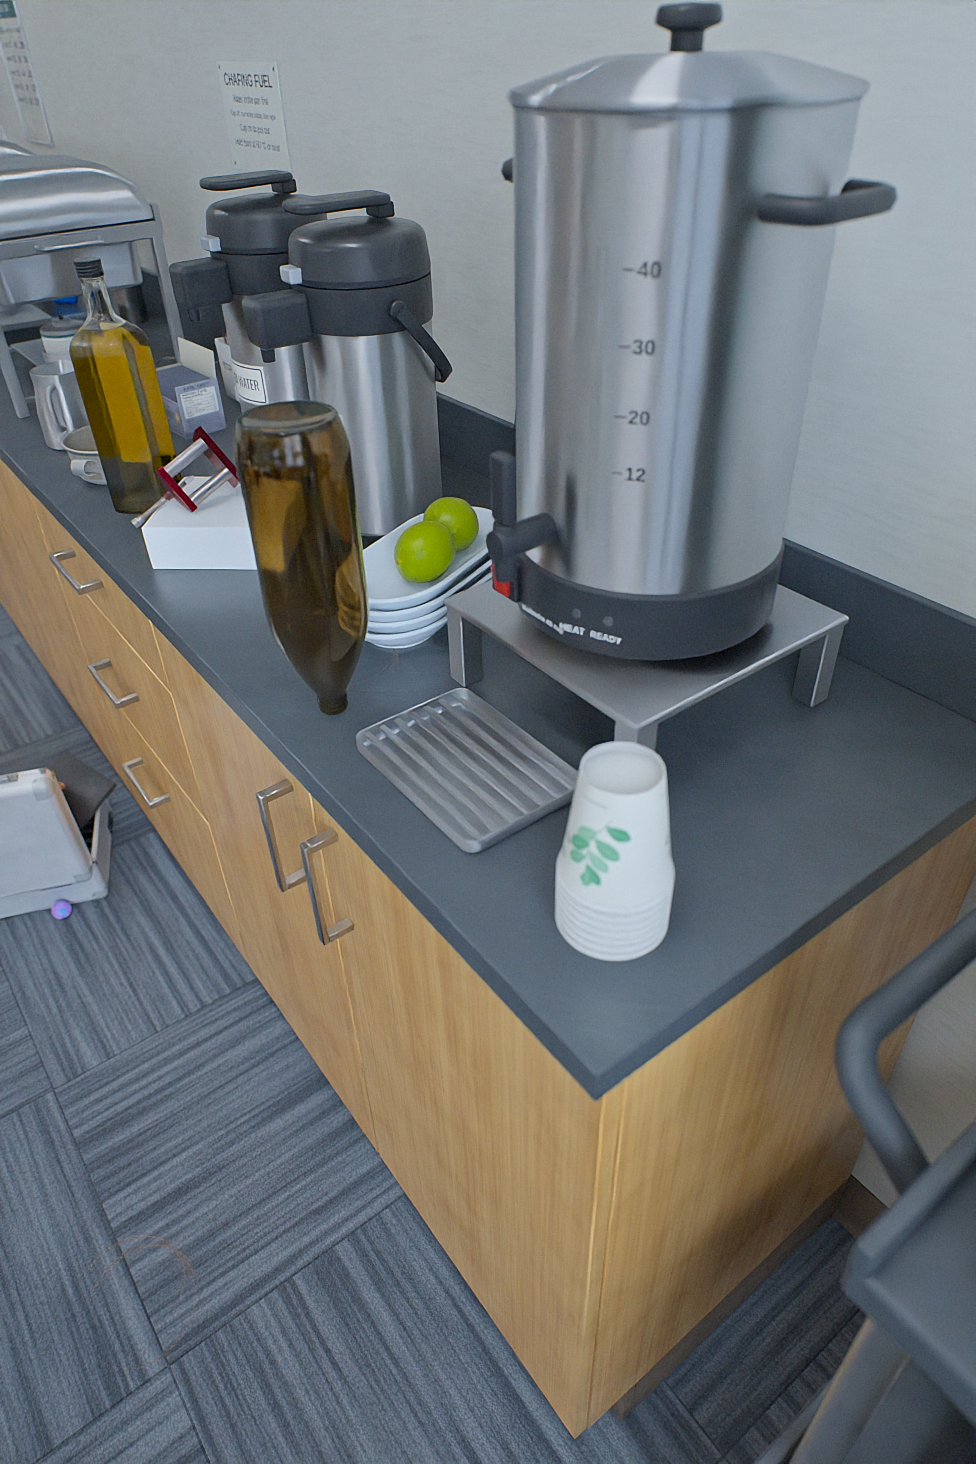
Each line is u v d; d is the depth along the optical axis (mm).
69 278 1562
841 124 565
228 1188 1401
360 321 980
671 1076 685
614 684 755
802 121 543
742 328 604
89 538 1209
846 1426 581
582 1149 699
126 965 1740
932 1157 1143
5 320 2004
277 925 1283
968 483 782
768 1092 855
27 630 2367
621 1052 590
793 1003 775
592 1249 772
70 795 1943
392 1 1122
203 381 1463
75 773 1967
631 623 733
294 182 1150
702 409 632
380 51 1175
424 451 1098
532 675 929
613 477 670
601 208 574
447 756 829
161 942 1782
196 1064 1570
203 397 1475
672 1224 873
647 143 543
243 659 968
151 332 2013
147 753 1604
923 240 736
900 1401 726
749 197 557
